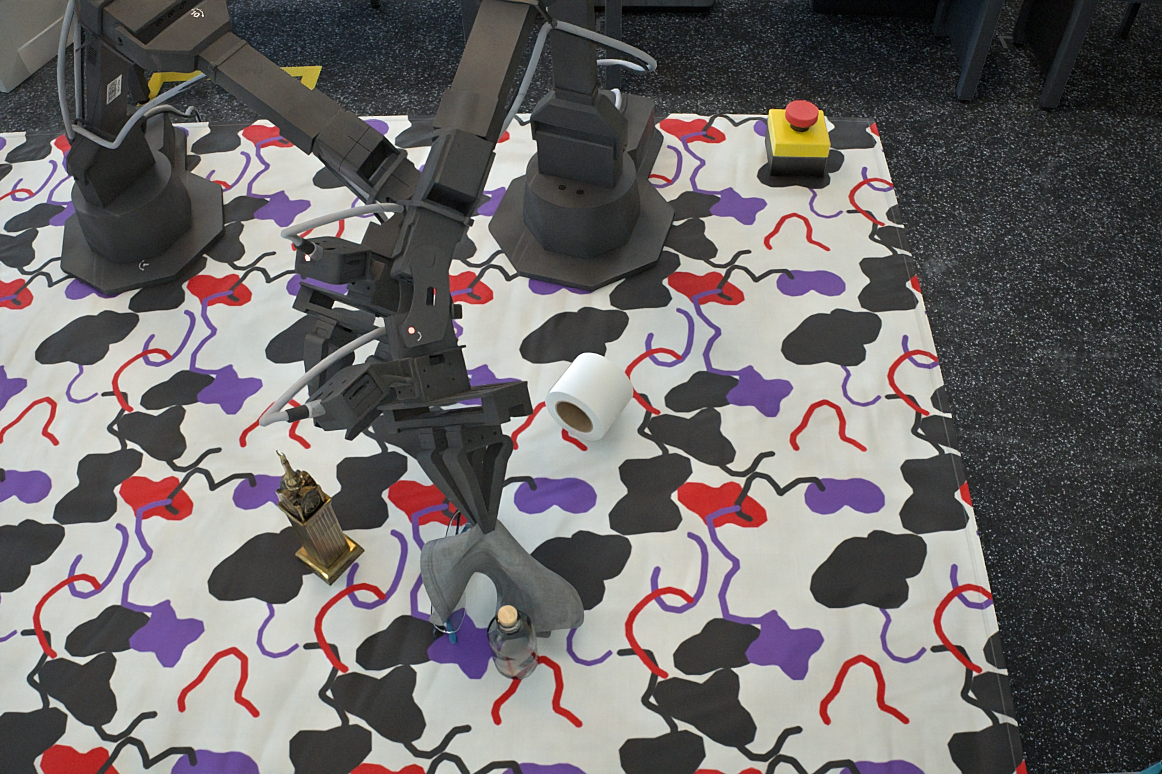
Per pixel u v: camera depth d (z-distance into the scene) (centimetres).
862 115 250.8
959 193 233.2
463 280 112.2
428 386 73.7
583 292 110.8
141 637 86.9
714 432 99.5
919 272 217.7
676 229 116.6
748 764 79.9
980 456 188.8
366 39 274.0
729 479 96.3
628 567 90.8
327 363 70.8
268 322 109.0
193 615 88.2
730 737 81.3
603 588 89.6
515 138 126.9
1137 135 247.5
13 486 96.5
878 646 85.8
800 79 260.0
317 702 83.4
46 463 98.2
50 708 82.7
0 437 100.2
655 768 79.9
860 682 83.8
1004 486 184.6
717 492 95.4
